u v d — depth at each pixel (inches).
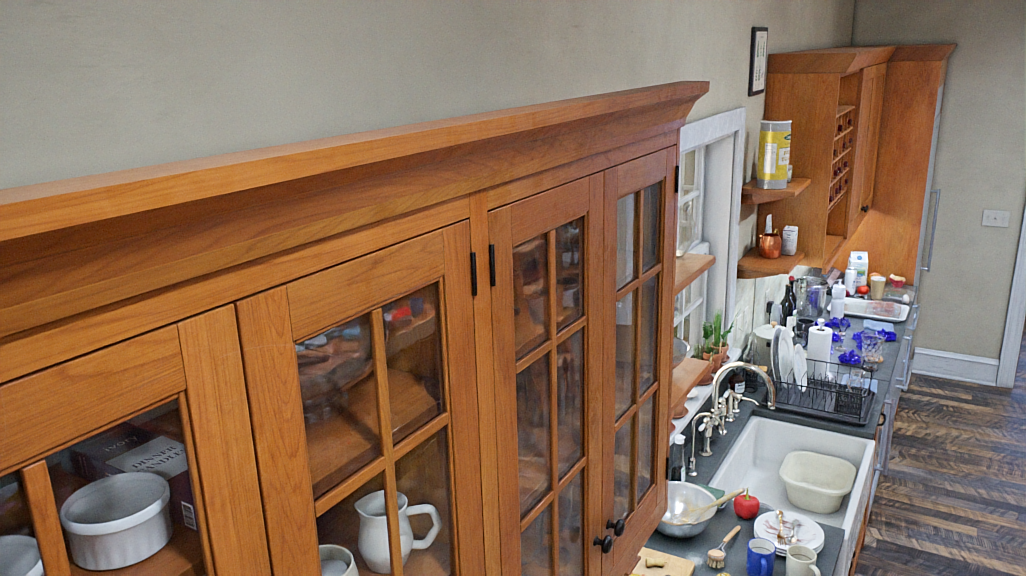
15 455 20.40
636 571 91.71
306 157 24.99
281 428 28.56
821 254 142.39
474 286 38.43
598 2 76.81
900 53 183.91
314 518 30.89
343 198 28.65
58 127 33.27
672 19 95.02
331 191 27.73
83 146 34.30
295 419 29.12
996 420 202.16
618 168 52.69
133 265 21.96
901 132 188.21
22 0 31.42
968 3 202.02
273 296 27.43
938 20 206.30
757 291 151.99
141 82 36.28
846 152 154.10
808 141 138.40
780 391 138.91
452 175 34.73
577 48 74.13
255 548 28.18
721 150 126.75
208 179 21.89
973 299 219.55
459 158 34.25
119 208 19.70
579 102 42.21
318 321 29.55
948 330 224.93
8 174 31.78
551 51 69.82
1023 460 183.03
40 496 21.18
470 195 37.45
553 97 71.21
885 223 195.34
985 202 211.85
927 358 229.20
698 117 108.51
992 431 196.67
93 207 19.11
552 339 47.34
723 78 116.52
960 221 216.07
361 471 33.15
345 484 32.26
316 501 31.03
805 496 119.99
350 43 47.80
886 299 186.10
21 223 17.70
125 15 35.21
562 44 71.44
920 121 185.56
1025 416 203.87
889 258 197.02
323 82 46.25
